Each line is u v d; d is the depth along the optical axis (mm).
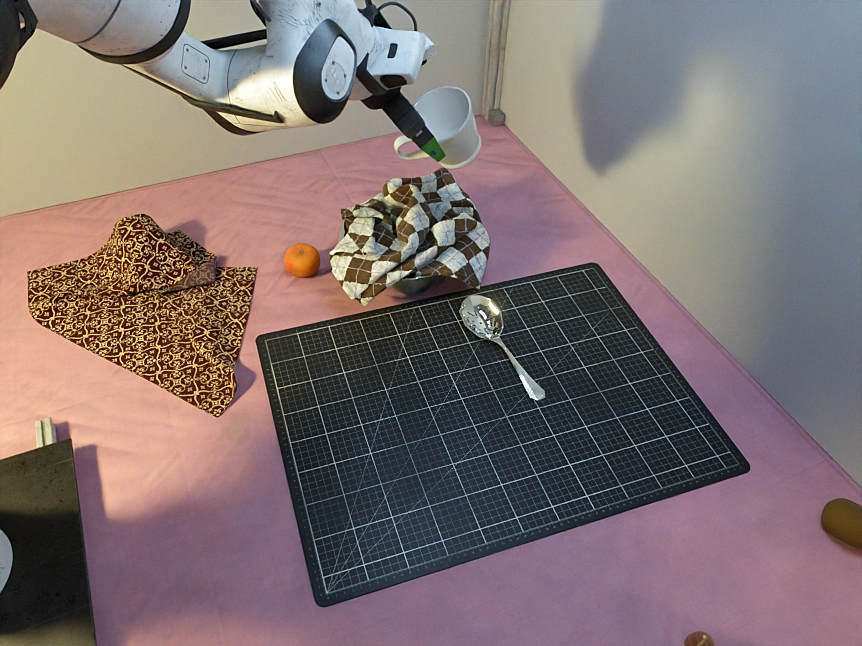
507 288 1204
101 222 1302
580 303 1183
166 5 604
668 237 1172
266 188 1389
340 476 940
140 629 798
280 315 1148
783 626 820
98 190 1348
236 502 912
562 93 1337
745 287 1043
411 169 1448
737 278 1053
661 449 984
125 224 1189
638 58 1116
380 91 883
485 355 1097
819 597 845
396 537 882
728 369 1093
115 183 1353
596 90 1238
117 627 799
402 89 1479
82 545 838
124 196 1359
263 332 1121
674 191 1126
